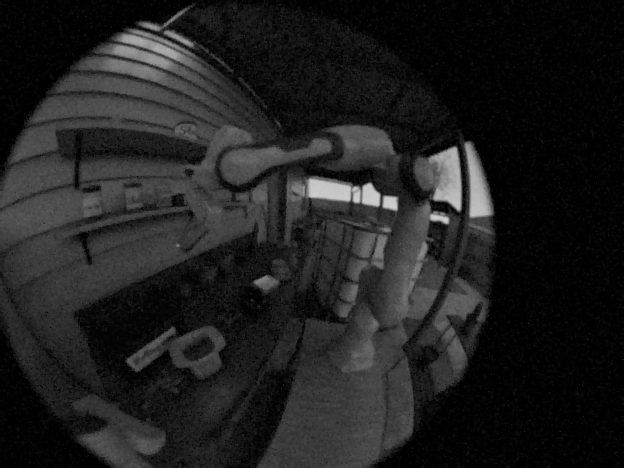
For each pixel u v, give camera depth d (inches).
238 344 16.72
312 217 183.92
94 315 11.56
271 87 35.48
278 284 28.19
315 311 62.62
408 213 7.37
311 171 184.31
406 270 7.93
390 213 199.93
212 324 20.10
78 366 9.34
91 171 11.94
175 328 14.63
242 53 16.64
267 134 60.40
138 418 5.16
